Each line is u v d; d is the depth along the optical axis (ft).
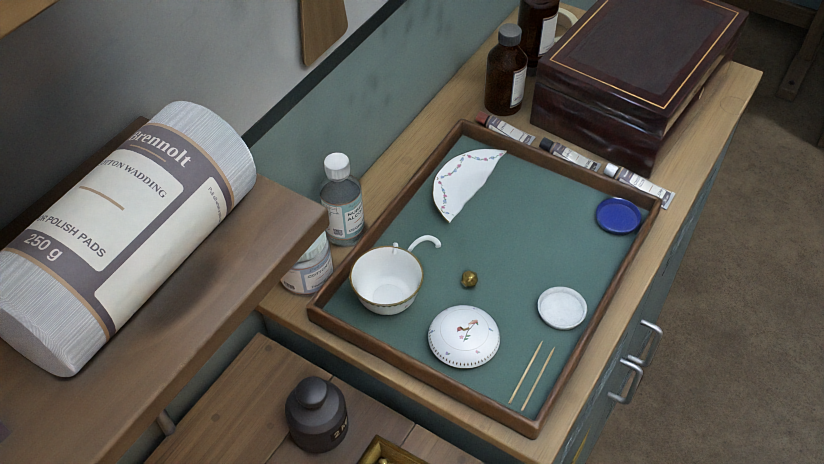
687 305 7.071
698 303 7.083
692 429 6.330
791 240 7.520
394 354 3.213
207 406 3.409
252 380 3.485
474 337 3.236
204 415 3.383
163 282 1.969
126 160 1.903
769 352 6.762
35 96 2.096
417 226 3.733
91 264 1.754
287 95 3.115
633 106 3.703
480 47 4.607
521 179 3.914
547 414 3.056
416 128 4.189
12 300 1.661
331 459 3.255
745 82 4.394
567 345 3.322
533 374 3.238
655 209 3.671
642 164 3.902
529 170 3.952
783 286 7.189
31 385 1.865
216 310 1.993
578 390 3.222
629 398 4.608
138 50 2.345
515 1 4.821
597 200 3.824
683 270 7.313
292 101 3.163
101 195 1.832
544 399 3.167
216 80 2.711
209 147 1.977
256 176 2.280
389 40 3.650
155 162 1.904
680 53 3.910
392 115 4.006
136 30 2.305
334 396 3.191
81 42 2.153
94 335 1.775
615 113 3.797
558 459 3.519
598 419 5.001
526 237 3.685
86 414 1.817
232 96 2.824
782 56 9.225
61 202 1.843
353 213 3.532
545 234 3.695
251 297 2.042
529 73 4.421
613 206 3.781
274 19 2.848
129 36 2.292
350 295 3.491
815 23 8.591
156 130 1.968
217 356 3.494
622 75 3.811
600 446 6.249
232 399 3.429
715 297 7.122
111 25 2.218
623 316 3.442
